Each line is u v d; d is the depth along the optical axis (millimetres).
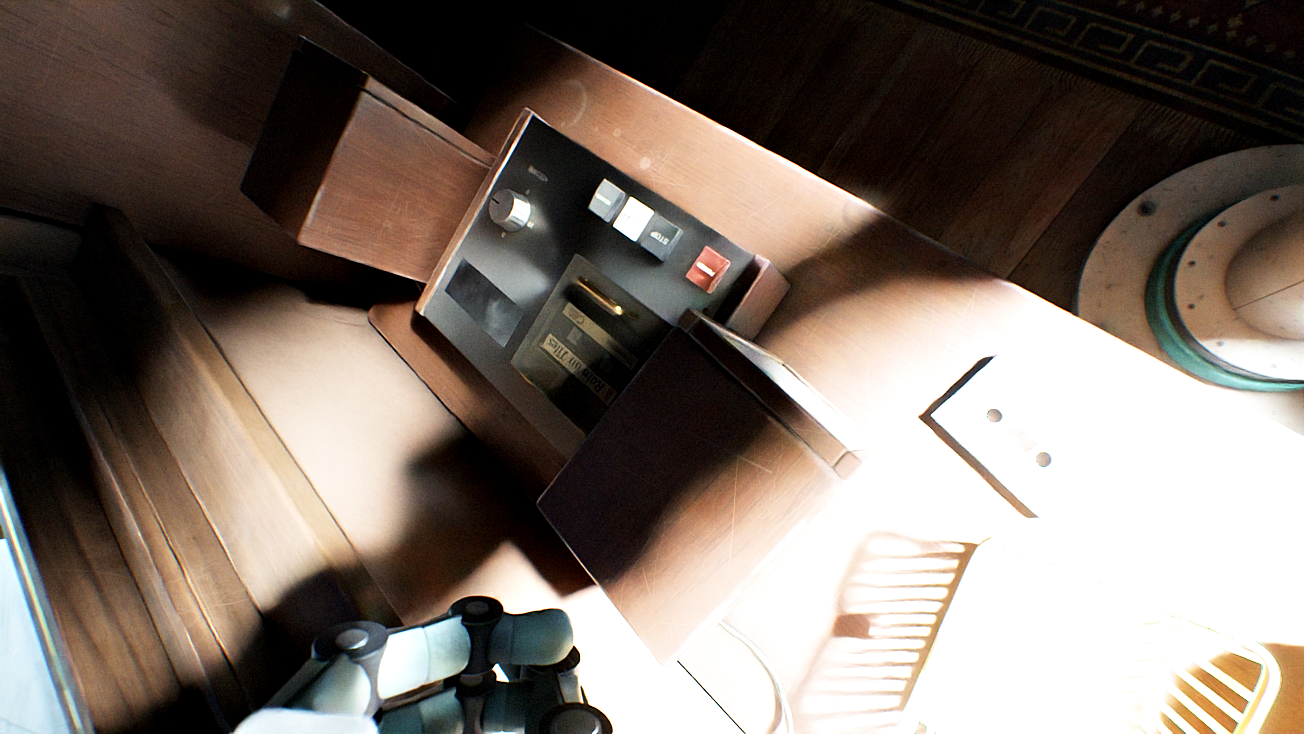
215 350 433
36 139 464
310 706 98
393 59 625
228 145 561
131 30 467
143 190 534
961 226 1099
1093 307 953
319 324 653
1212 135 938
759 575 277
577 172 493
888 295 442
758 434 273
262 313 596
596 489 312
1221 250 815
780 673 457
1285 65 900
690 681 498
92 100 475
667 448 294
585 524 313
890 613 424
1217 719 339
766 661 458
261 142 497
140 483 381
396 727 122
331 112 452
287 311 633
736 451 277
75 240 517
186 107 521
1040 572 380
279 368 529
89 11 444
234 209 599
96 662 321
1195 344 829
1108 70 1007
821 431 260
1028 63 1066
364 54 601
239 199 596
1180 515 354
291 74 483
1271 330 771
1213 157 937
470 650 131
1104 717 360
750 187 501
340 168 455
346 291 754
